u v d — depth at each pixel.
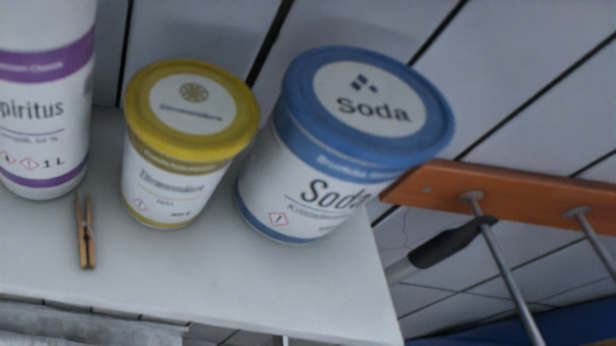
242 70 0.366
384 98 0.260
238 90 0.279
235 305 0.309
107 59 0.375
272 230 0.331
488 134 0.392
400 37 0.321
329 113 0.248
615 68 0.319
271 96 0.386
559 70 0.327
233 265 0.328
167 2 0.322
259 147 0.309
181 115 0.261
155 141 0.247
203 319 0.310
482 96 0.356
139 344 1.027
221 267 0.326
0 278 0.307
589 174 0.415
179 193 0.289
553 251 0.539
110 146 0.389
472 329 0.757
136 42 0.356
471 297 0.677
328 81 0.265
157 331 1.027
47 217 0.340
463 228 0.430
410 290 0.683
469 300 0.687
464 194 0.437
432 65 0.337
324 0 0.305
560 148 0.392
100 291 0.307
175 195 0.292
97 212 0.346
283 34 0.332
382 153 0.230
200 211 0.337
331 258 0.338
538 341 0.350
